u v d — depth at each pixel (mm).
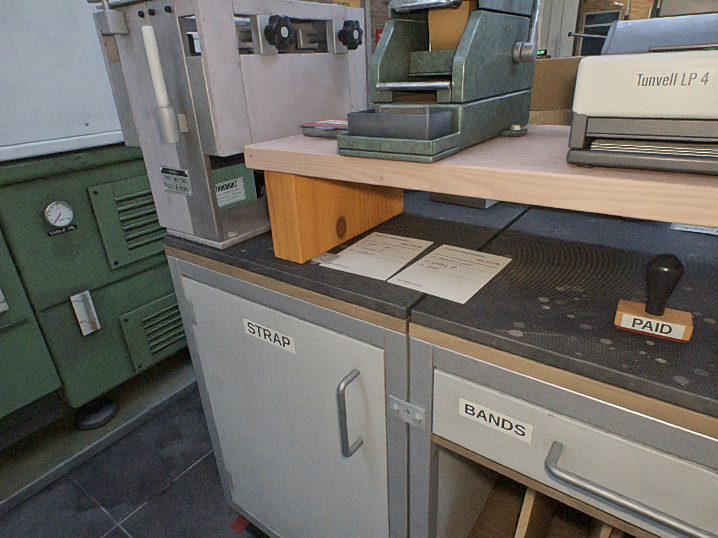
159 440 1389
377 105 518
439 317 480
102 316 1376
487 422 488
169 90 624
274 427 771
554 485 466
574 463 442
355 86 799
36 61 1074
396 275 578
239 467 916
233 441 888
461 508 806
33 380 1260
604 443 415
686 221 333
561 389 421
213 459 1311
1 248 1136
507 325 460
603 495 391
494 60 500
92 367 1384
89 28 1149
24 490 1202
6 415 1226
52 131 1130
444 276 569
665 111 336
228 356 776
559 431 439
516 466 487
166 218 752
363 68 807
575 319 464
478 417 493
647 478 403
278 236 633
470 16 458
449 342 480
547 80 754
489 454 503
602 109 359
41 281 1221
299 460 761
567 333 442
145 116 681
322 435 691
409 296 527
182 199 703
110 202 1314
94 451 1340
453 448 539
